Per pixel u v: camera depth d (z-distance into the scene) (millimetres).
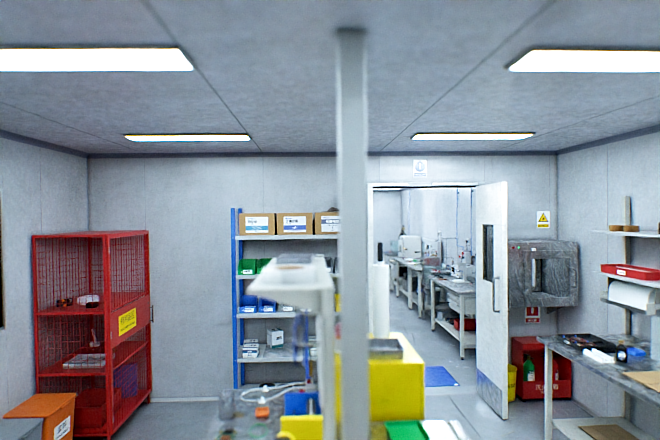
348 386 1467
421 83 2080
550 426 3441
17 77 1903
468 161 4483
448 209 8100
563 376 4399
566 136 3629
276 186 4406
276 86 2102
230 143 3796
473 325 6079
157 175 4355
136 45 1558
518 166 4506
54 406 3124
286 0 1249
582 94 2305
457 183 4448
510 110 2662
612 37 1540
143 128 3082
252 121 2897
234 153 4365
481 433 3668
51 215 3707
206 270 4390
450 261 8022
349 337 1464
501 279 3889
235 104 2439
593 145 3932
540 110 2669
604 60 1731
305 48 1618
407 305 8728
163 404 4304
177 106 2466
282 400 2481
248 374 4424
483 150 4427
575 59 1717
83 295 4139
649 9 1323
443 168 4474
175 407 4235
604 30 1479
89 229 4336
